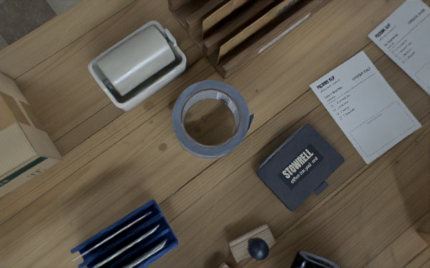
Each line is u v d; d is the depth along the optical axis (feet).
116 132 1.695
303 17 1.731
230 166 1.694
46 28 1.765
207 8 1.683
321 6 1.796
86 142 1.680
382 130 1.754
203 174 1.681
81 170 1.657
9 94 1.524
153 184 1.662
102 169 1.663
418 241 1.679
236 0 1.632
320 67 1.801
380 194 1.707
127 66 1.511
